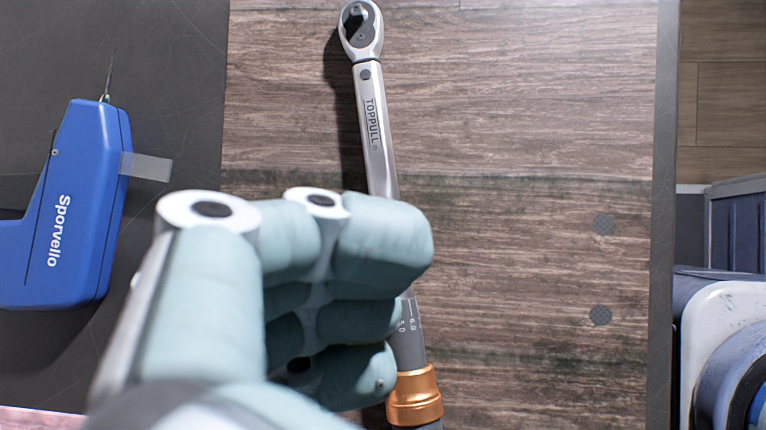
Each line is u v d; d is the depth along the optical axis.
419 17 0.268
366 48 0.257
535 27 0.259
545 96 0.257
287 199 0.094
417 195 0.265
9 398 0.295
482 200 0.260
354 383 0.136
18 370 0.295
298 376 0.136
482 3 0.263
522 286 0.255
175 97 0.287
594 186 0.252
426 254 0.100
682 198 0.914
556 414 0.251
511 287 0.256
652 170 0.249
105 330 0.288
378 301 0.133
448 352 0.259
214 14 0.286
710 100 1.083
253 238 0.079
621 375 0.247
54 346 0.292
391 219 0.098
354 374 0.136
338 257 0.096
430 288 0.262
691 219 0.911
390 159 0.251
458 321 0.259
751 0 1.079
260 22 0.281
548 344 0.252
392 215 0.099
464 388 0.257
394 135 0.267
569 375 0.250
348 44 0.259
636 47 0.252
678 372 0.512
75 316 0.291
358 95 0.255
